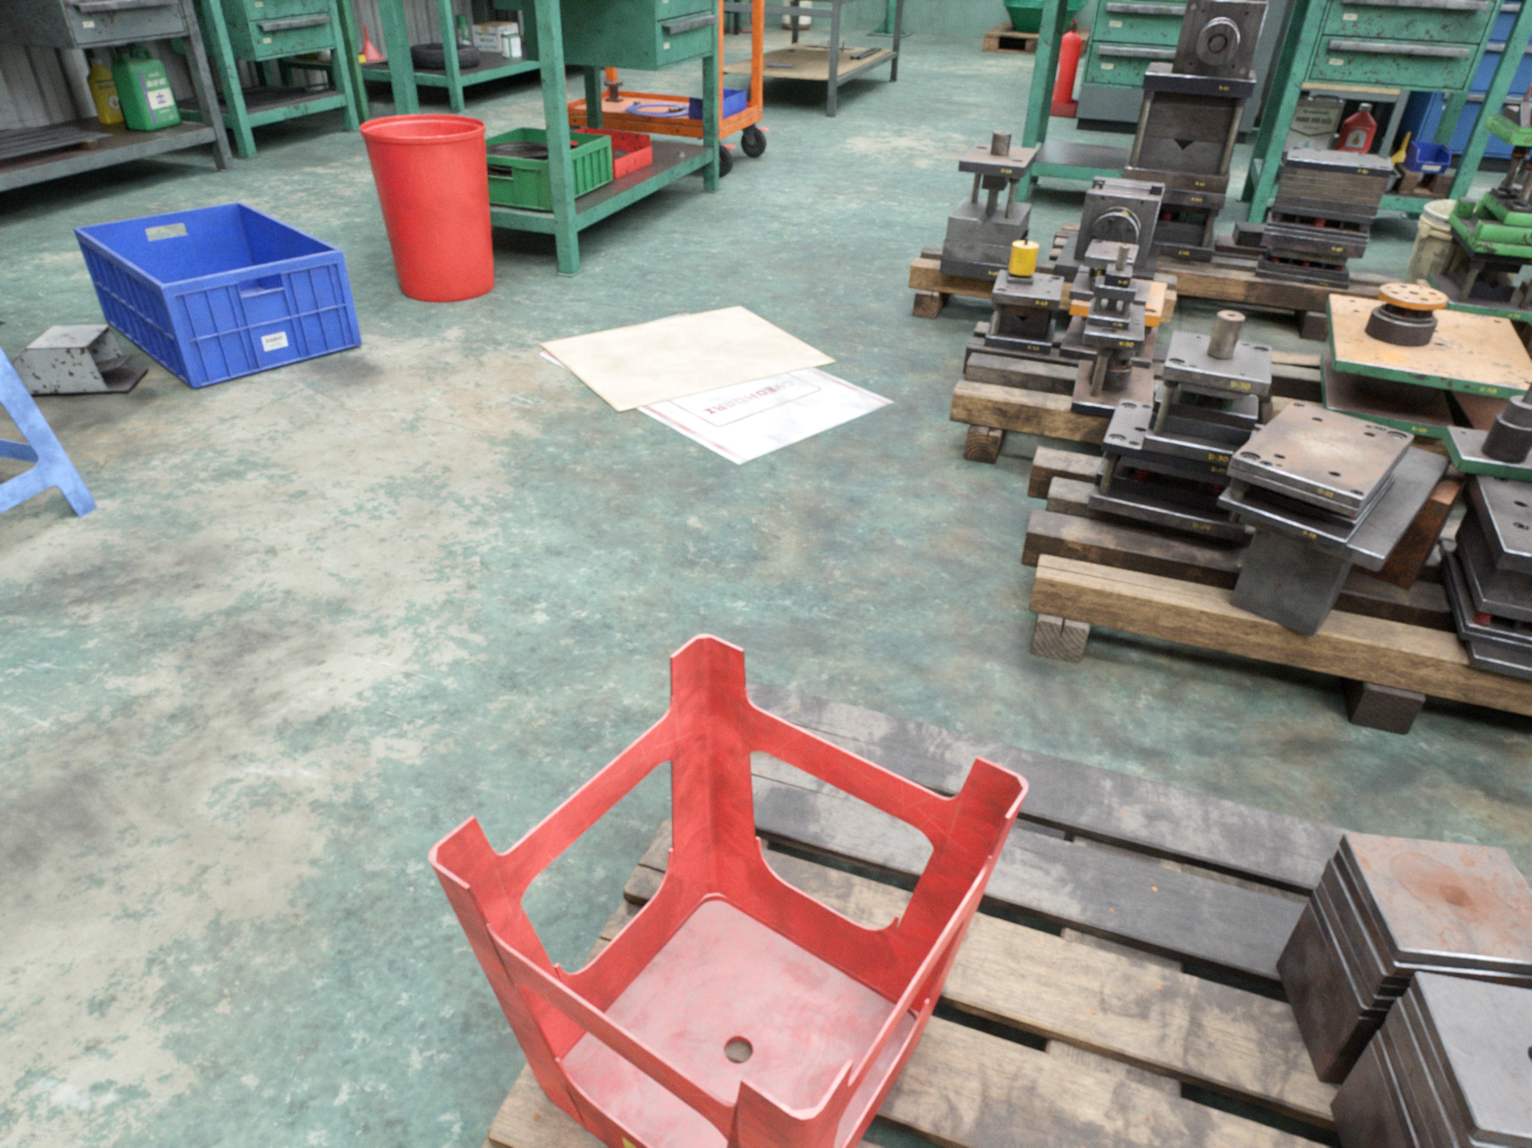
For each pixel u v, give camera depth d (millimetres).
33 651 1543
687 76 6614
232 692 1477
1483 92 4588
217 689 1482
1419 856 859
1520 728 1484
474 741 1405
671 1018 912
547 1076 813
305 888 1192
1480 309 2588
